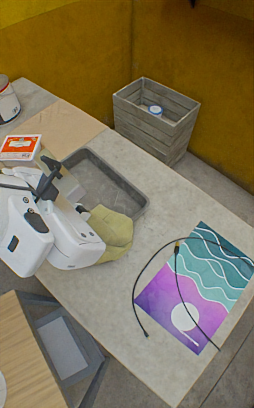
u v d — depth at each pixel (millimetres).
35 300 656
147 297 523
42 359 469
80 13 972
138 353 461
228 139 1463
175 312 506
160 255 573
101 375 796
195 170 1758
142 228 608
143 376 437
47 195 277
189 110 1455
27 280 1339
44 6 825
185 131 1461
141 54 1423
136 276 548
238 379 1073
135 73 1603
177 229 608
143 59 1447
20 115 831
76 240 259
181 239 591
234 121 1324
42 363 465
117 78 1552
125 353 461
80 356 940
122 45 1350
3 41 804
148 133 1443
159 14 1104
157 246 585
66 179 262
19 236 215
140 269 556
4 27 769
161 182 679
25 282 1332
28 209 226
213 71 1169
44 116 821
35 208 238
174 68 1338
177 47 1203
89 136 766
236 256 570
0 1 696
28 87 928
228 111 1302
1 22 748
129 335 481
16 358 467
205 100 1365
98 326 489
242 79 1082
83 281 539
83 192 272
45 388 438
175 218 623
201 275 548
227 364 1114
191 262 564
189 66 1252
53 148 740
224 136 1470
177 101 1462
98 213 607
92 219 423
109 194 652
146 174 692
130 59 1507
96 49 1221
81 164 703
